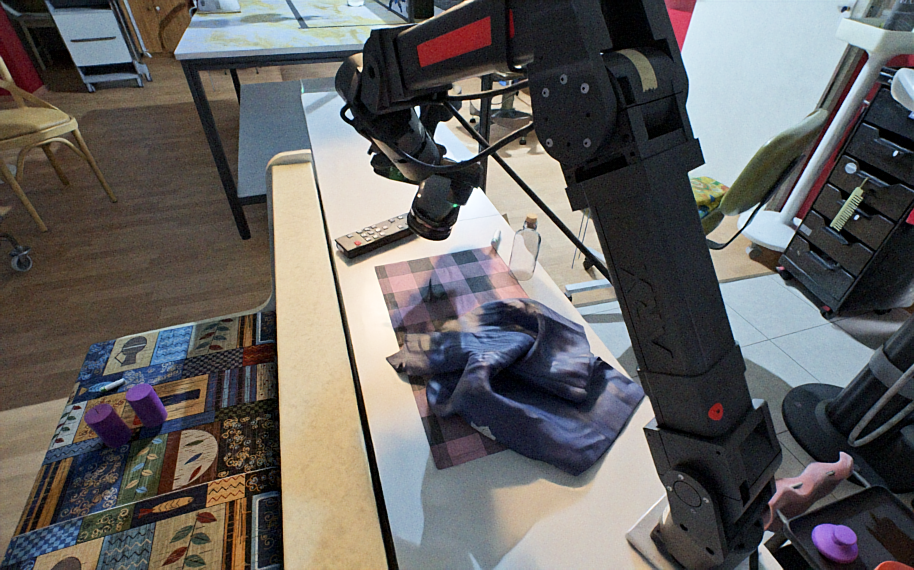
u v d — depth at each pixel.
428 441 0.462
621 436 0.471
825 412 1.396
